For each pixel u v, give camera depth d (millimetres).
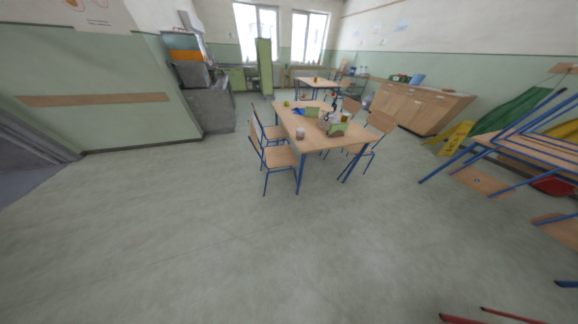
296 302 841
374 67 3619
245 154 1993
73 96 1407
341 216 1297
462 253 1092
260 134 2478
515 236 1216
